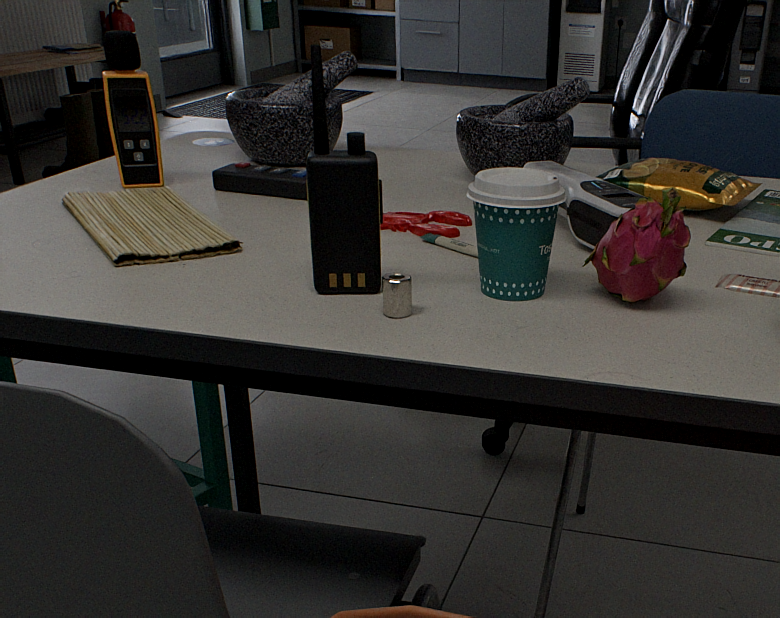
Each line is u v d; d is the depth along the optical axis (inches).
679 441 29.17
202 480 67.10
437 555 69.20
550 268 35.98
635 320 31.41
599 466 81.84
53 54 169.29
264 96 50.80
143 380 93.39
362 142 30.47
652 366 28.06
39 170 167.26
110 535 20.57
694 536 72.79
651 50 83.39
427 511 74.40
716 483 80.10
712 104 59.42
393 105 246.03
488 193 30.74
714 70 70.58
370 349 28.32
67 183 44.22
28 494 20.19
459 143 47.11
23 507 20.48
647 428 29.19
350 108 239.10
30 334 30.03
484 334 29.76
